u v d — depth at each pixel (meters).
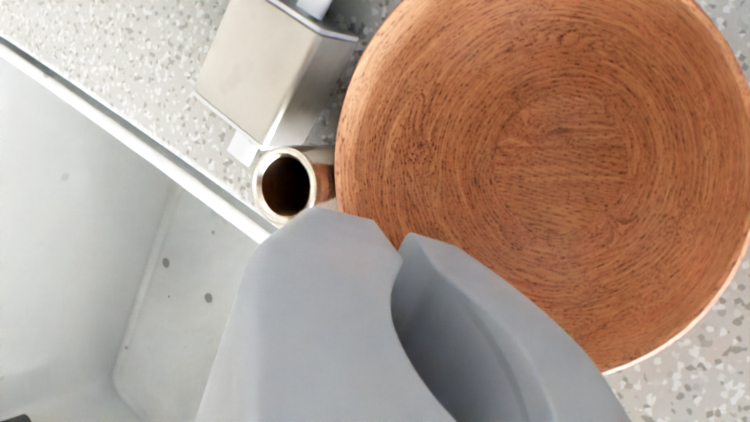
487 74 0.190
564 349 0.103
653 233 0.169
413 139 0.206
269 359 0.083
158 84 0.307
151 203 0.750
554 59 0.176
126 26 0.310
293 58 0.222
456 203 0.211
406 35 0.179
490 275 0.127
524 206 0.202
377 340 0.091
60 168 0.625
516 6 0.167
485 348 0.109
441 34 0.181
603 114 0.176
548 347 0.102
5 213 0.618
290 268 0.103
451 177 0.210
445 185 0.211
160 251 0.807
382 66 0.186
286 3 0.221
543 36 0.172
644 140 0.168
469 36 0.181
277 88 0.230
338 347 0.088
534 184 0.197
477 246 0.209
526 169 0.198
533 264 0.200
